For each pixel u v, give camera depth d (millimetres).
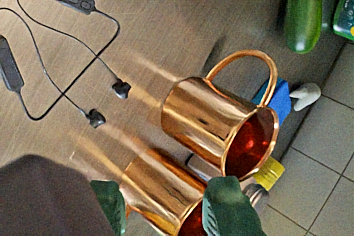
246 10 497
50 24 335
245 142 481
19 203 58
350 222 626
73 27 351
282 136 696
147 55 422
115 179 465
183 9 428
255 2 502
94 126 396
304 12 512
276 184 721
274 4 530
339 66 715
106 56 388
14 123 350
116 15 376
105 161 443
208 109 429
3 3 300
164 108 464
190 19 441
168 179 437
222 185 199
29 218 57
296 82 653
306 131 717
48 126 376
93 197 76
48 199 58
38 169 60
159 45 427
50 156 391
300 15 514
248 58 539
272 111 430
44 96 360
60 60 356
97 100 403
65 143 397
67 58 360
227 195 197
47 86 358
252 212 191
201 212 487
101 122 396
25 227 57
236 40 507
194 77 477
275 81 421
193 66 475
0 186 59
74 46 360
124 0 375
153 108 459
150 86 442
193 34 453
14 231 57
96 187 199
